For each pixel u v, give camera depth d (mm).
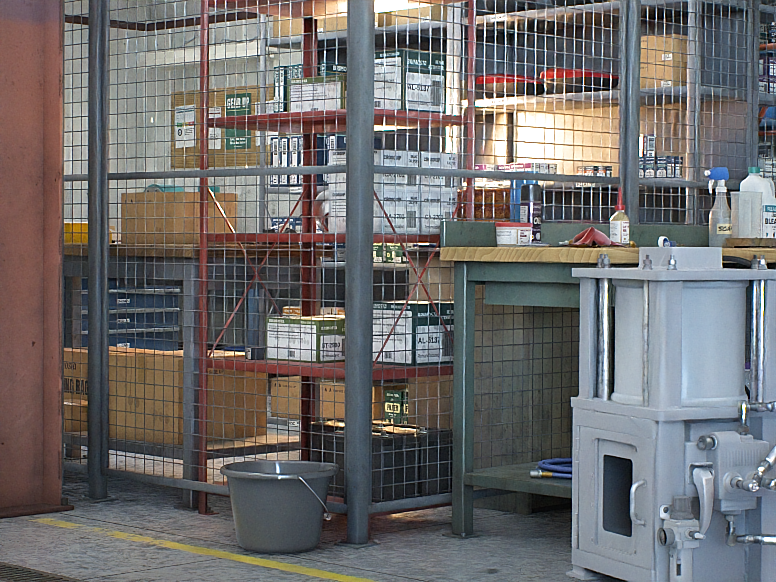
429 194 5710
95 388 6390
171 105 12434
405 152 5724
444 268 6398
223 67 12066
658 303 4672
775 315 4813
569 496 5372
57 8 6146
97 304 6380
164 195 6147
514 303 5552
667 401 4674
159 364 6440
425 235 5750
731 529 4729
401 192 5717
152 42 12587
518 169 7390
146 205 6446
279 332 6031
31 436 6210
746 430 4730
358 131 5456
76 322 7613
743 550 4862
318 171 5610
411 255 6492
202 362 6097
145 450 6382
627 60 6398
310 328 5927
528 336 6134
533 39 7780
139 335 9553
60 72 6142
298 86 6158
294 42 8285
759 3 6994
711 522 4816
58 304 6167
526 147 7817
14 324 6151
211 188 11764
